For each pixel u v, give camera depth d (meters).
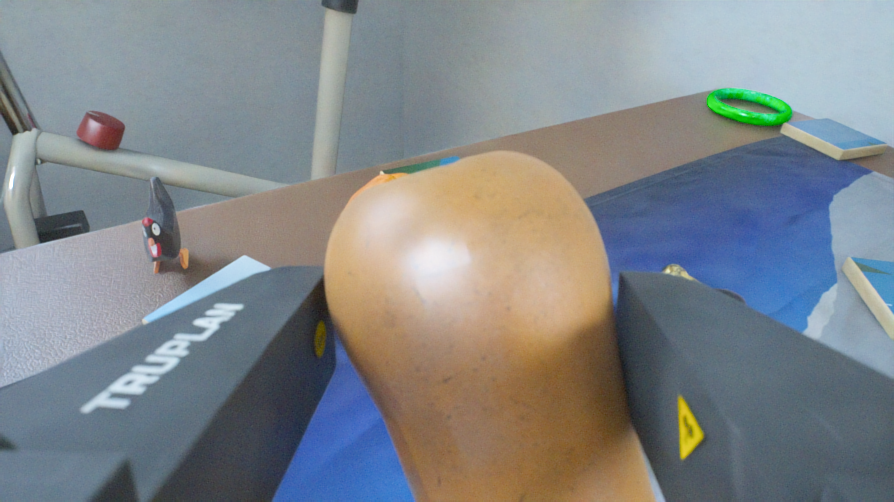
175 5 0.968
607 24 0.740
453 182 0.094
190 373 0.076
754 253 0.311
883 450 0.060
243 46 1.066
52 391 0.071
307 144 1.248
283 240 0.302
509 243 0.089
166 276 0.272
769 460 0.058
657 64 0.691
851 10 0.494
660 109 0.501
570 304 0.093
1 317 0.242
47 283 0.263
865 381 0.074
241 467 0.074
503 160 0.100
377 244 0.093
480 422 0.093
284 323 0.091
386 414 0.105
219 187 0.751
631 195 0.361
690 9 0.631
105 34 0.932
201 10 0.995
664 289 0.107
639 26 0.698
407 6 1.186
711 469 0.070
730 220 0.340
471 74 1.050
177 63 1.018
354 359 0.103
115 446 0.060
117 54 0.958
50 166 0.988
